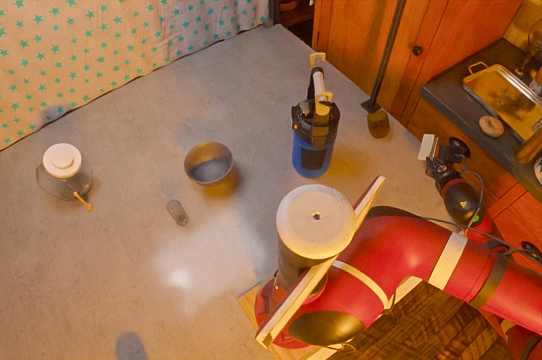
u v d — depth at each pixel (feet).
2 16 2.847
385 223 1.841
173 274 2.986
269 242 3.141
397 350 4.710
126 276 2.974
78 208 3.366
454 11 2.708
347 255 1.779
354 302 1.618
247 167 3.595
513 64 3.736
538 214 2.966
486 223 2.451
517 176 2.924
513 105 3.310
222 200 3.389
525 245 3.243
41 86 3.654
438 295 5.129
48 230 3.228
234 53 4.653
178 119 3.994
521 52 3.882
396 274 1.733
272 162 3.623
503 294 1.477
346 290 1.645
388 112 4.377
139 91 4.296
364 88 4.551
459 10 2.689
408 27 3.307
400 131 3.828
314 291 1.608
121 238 3.180
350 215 1.050
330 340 1.642
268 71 4.418
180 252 3.100
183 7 4.046
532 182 2.800
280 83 4.285
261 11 4.861
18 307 2.785
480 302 1.559
